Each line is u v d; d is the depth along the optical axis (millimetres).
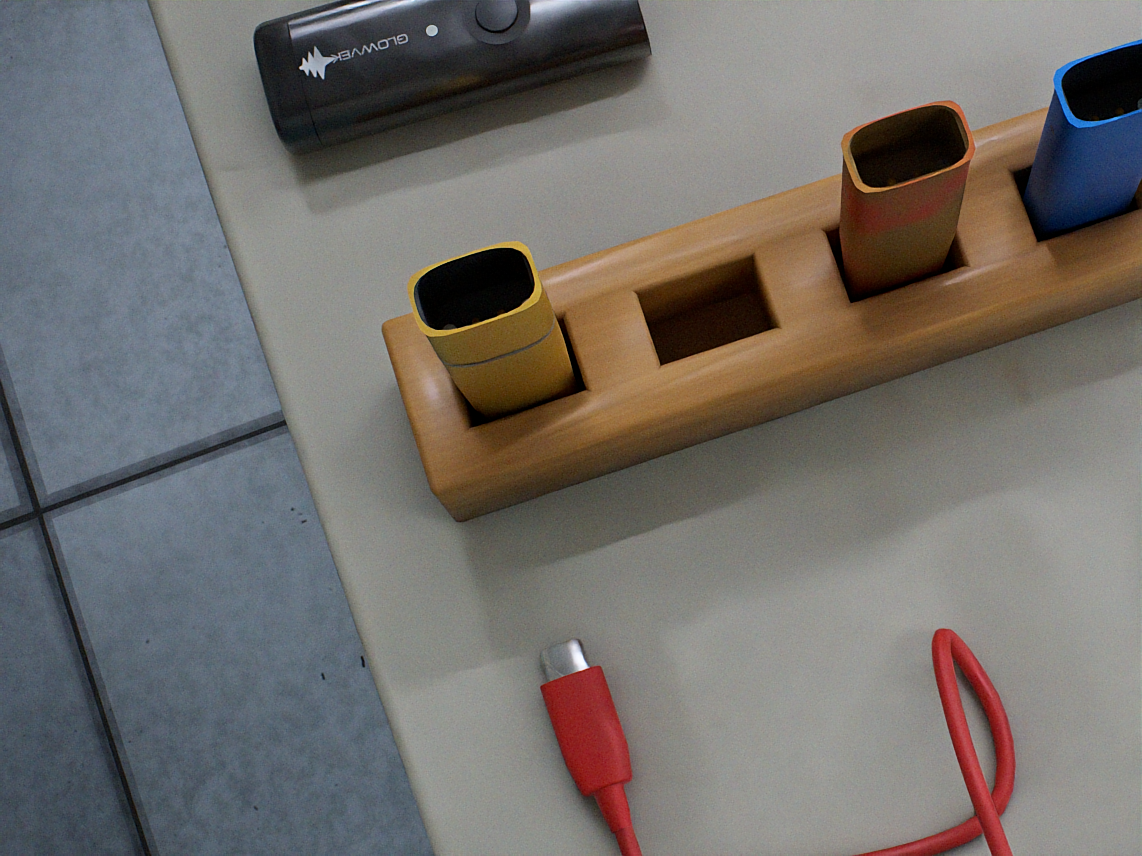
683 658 486
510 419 463
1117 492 493
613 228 504
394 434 495
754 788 480
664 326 494
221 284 1307
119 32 1336
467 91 497
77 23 1338
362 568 489
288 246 503
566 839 478
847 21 514
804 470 494
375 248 503
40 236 1312
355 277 502
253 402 1293
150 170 1320
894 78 511
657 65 512
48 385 1295
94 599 1271
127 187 1318
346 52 496
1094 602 488
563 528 491
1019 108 510
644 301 476
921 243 448
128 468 1286
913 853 474
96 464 1286
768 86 511
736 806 480
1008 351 499
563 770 481
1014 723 483
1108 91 434
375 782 1251
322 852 1244
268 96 495
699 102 510
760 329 494
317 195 506
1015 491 493
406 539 491
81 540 1277
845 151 411
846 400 497
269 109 495
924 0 515
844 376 478
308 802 1249
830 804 480
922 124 420
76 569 1274
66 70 1332
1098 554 490
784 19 514
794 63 512
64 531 1278
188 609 1270
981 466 494
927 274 474
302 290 501
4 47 1335
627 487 493
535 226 504
